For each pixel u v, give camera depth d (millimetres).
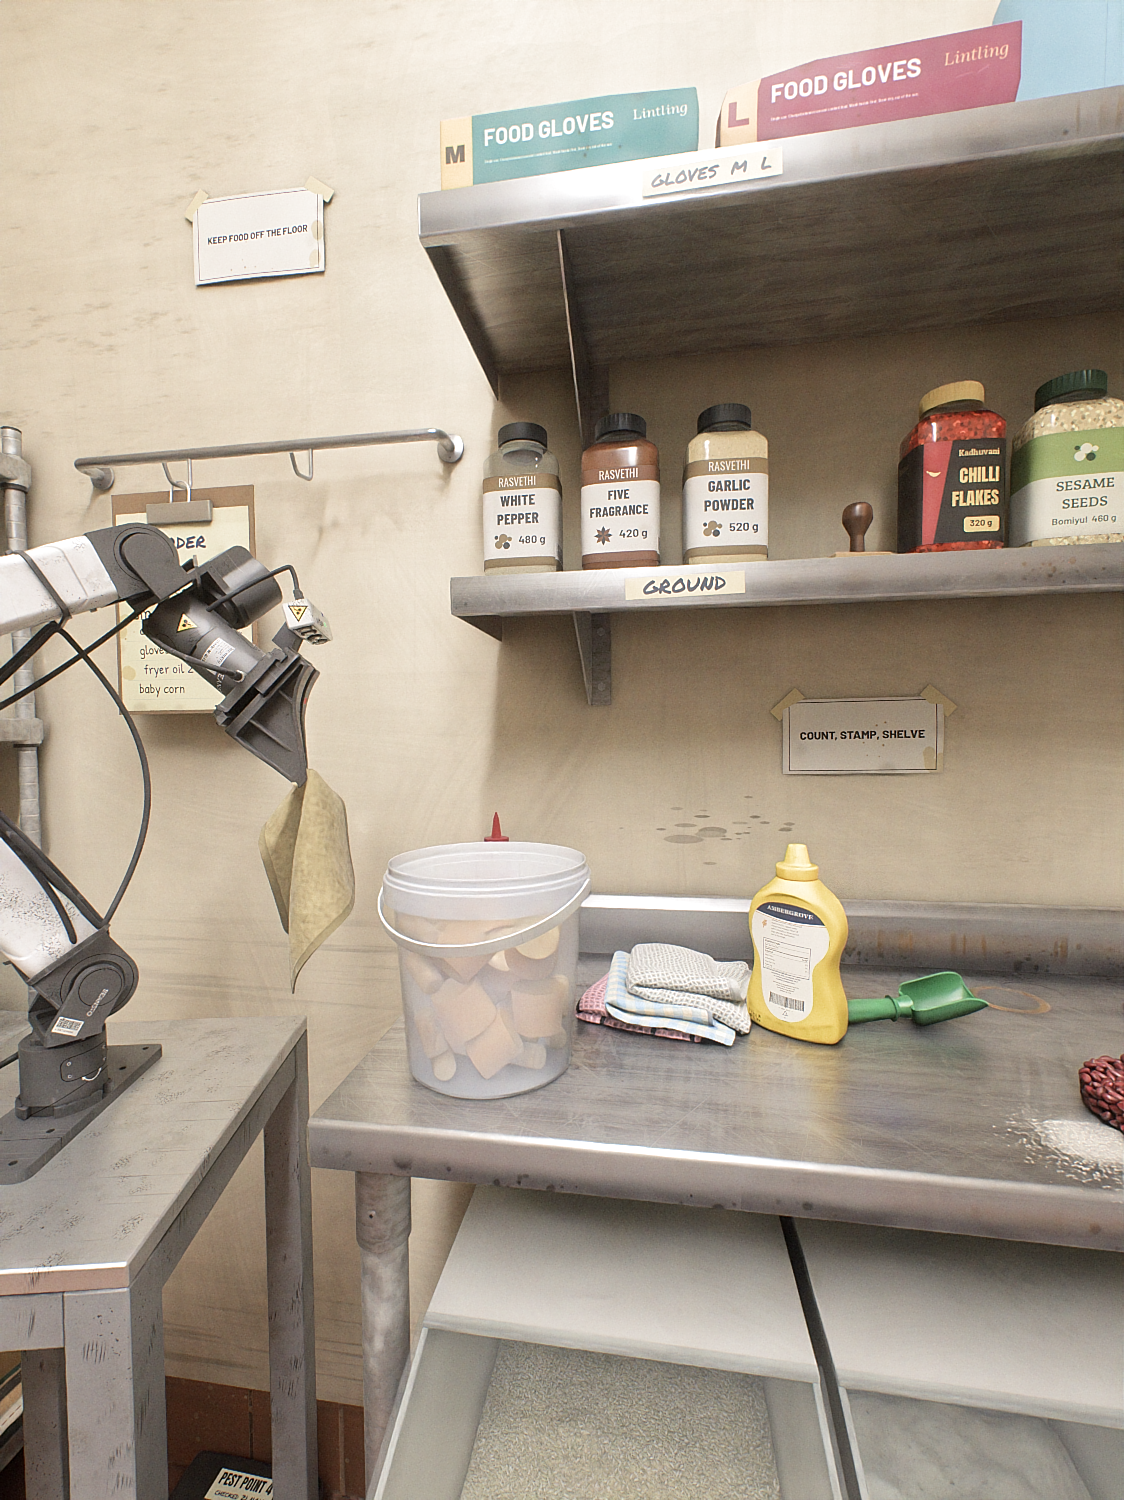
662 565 920
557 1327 565
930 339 854
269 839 647
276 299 994
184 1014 1074
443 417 961
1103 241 701
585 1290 602
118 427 1046
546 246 694
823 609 889
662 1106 549
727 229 674
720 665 914
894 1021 695
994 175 614
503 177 623
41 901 555
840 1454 514
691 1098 561
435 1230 1020
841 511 880
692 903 908
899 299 788
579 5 905
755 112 588
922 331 855
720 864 926
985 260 725
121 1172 504
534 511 784
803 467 885
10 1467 1115
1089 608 838
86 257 1041
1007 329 839
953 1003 673
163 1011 1080
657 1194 492
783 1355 539
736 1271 621
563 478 937
